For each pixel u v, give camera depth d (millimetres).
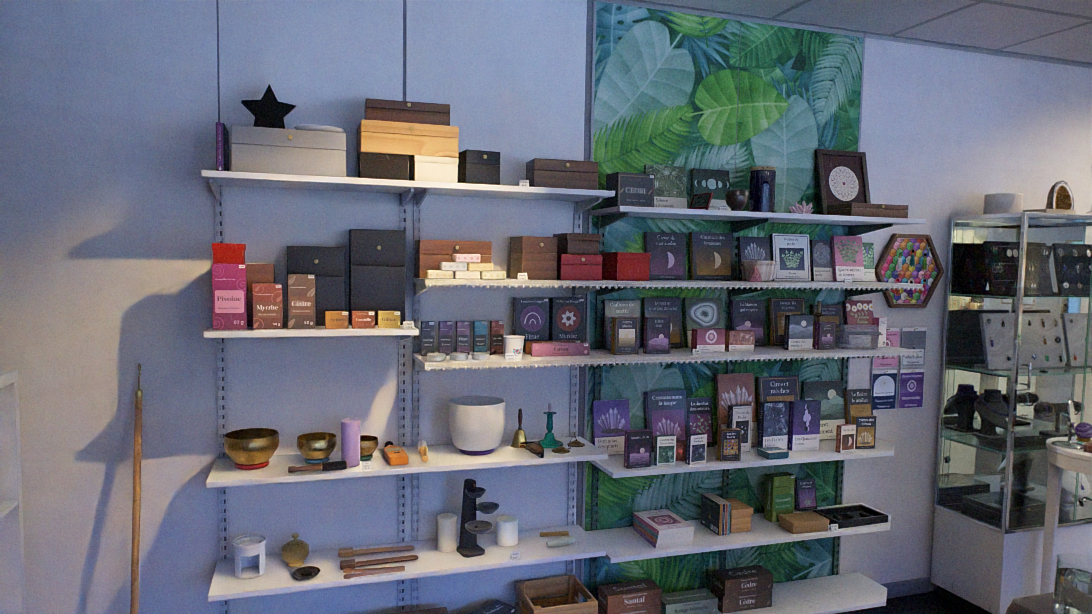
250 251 2479
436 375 2707
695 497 3086
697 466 2746
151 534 2449
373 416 2647
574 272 2618
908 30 3134
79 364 2347
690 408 3019
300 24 2475
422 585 2750
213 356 2468
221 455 2499
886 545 3423
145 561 2450
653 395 2953
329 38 2506
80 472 2371
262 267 2378
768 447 2935
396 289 2515
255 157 2228
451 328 2599
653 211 2610
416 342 2663
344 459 2405
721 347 2844
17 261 2274
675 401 2981
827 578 3288
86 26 2285
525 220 2768
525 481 2846
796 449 3000
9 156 2248
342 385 2605
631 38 2845
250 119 2449
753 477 3168
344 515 2641
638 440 2704
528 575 2879
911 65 3264
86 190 2317
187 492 2474
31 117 2258
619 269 2665
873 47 3194
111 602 2427
